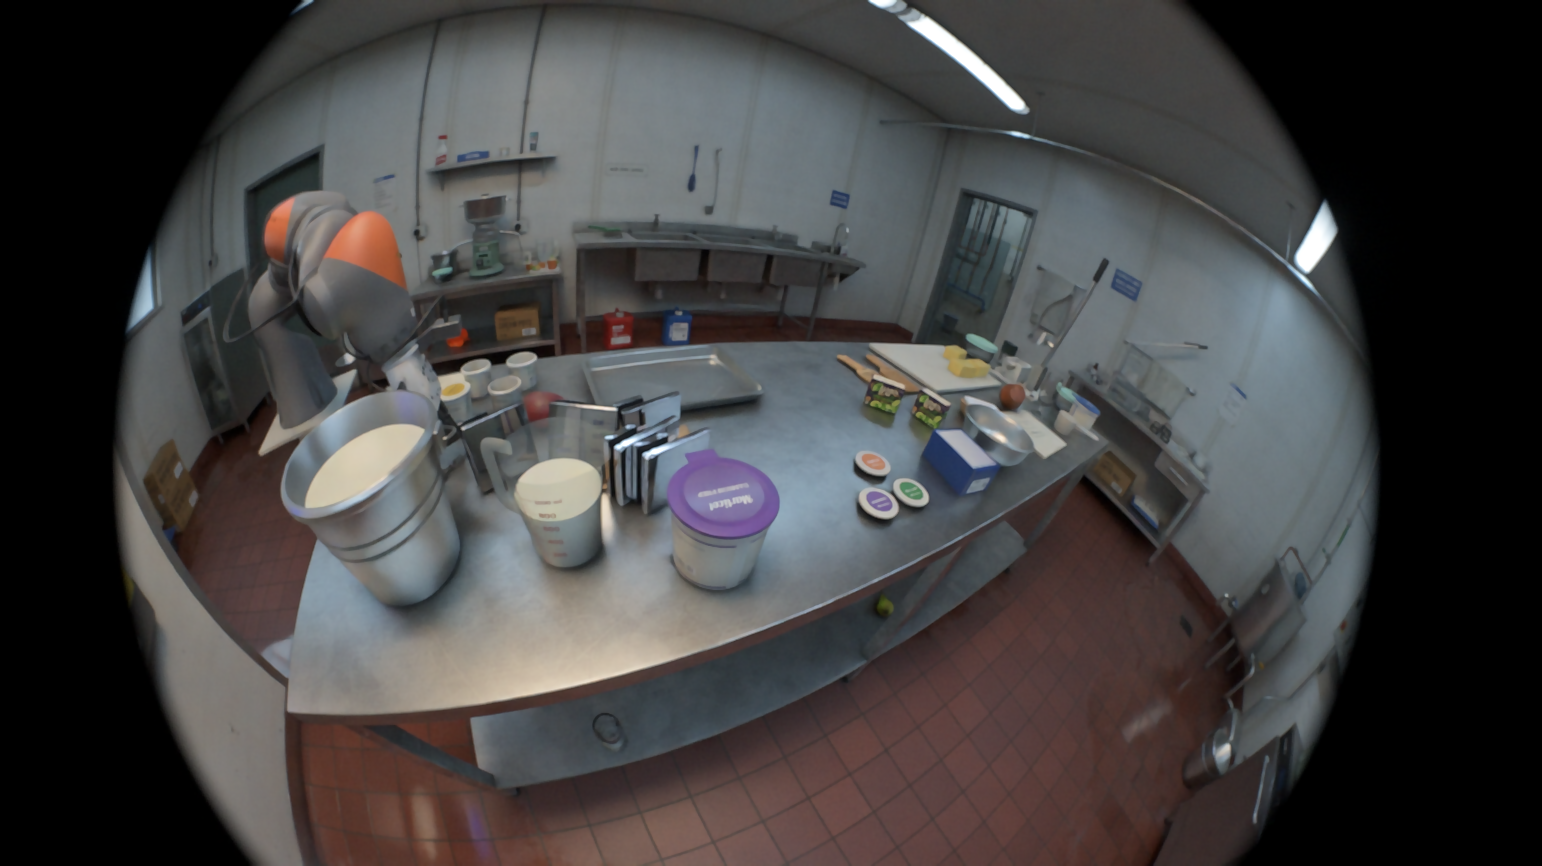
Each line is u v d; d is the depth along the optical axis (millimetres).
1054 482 828
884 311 4526
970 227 5040
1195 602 1575
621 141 2247
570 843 649
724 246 2609
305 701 180
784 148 2781
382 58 727
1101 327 2413
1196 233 1209
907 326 4601
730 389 870
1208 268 1225
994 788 863
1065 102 1314
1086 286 2437
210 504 728
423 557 332
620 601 428
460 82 1311
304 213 237
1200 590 1625
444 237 2045
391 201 1608
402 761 631
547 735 752
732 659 1036
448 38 967
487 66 1333
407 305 372
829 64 2294
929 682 1221
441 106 1362
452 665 309
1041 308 2878
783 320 3982
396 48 744
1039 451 918
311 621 256
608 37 1586
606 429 537
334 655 245
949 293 5809
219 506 781
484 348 2311
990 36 1036
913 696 1174
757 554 458
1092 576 1746
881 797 878
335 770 456
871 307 4397
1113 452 2522
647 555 489
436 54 1015
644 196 2628
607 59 1724
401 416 369
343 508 216
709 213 2951
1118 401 2131
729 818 806
